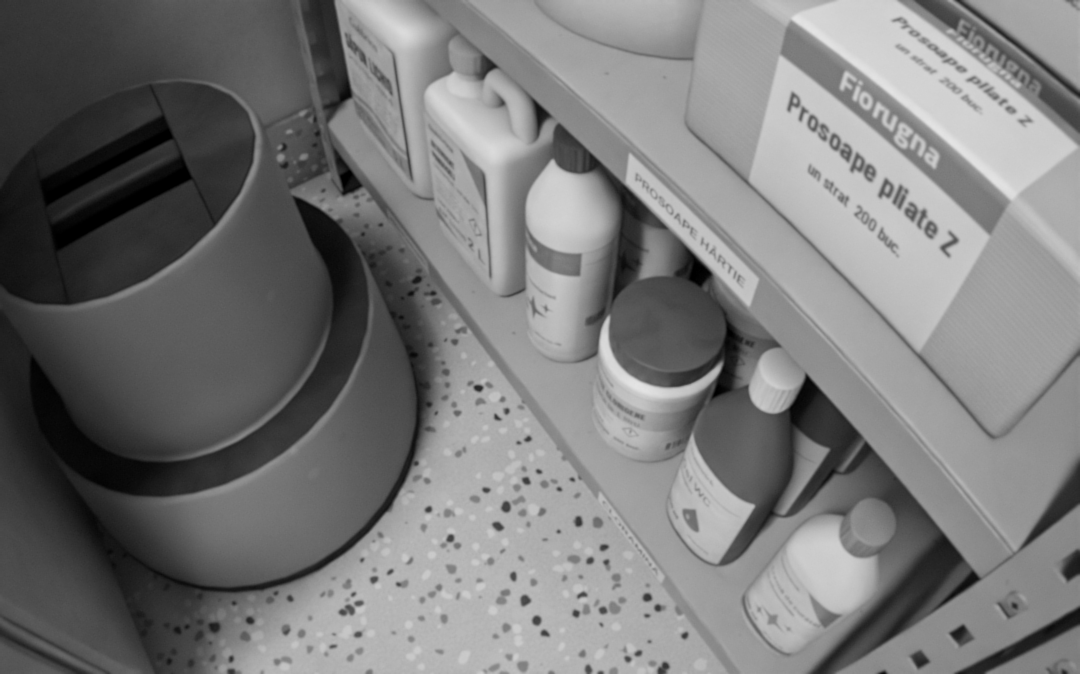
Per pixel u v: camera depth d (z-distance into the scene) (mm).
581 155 591
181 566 742
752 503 552
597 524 835
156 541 705
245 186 567
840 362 337
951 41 294
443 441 894
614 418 690
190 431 642
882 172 295
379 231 1070
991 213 252
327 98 1051
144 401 597
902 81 275
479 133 684
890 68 279
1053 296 239
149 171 585
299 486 701
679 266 755
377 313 767
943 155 261
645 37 436
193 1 824
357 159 964
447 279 855
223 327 589
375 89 849
